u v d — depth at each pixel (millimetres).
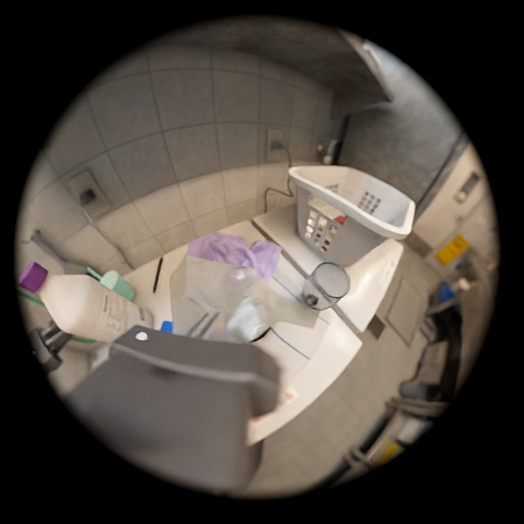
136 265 411
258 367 51
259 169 455
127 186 245
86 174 151
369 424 419
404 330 864
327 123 418
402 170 349
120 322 158
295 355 235
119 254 258
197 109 214
